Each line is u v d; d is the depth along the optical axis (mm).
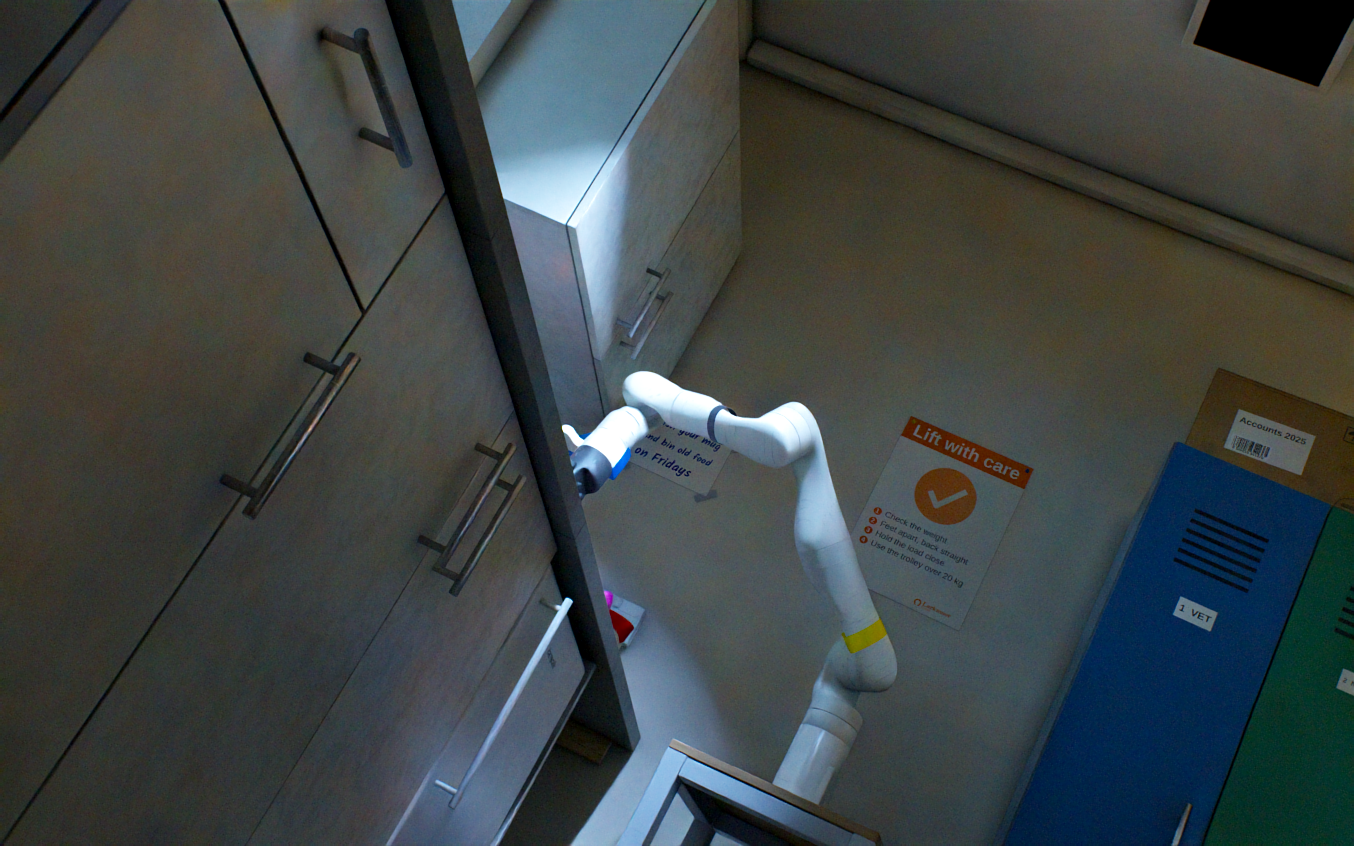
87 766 1412
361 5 1303
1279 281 3894
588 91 2959
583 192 2869
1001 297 3911
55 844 1420
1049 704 3495
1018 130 4020
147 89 1101
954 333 3876
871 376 3839
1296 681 3038
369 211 1456
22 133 967
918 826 3401
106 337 1174
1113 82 3717
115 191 1115
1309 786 2959
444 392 1787
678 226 3396
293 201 1330
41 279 1083
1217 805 2953
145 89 1099
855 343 3877
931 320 3893
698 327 3915
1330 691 3028
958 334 3874
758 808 2618
